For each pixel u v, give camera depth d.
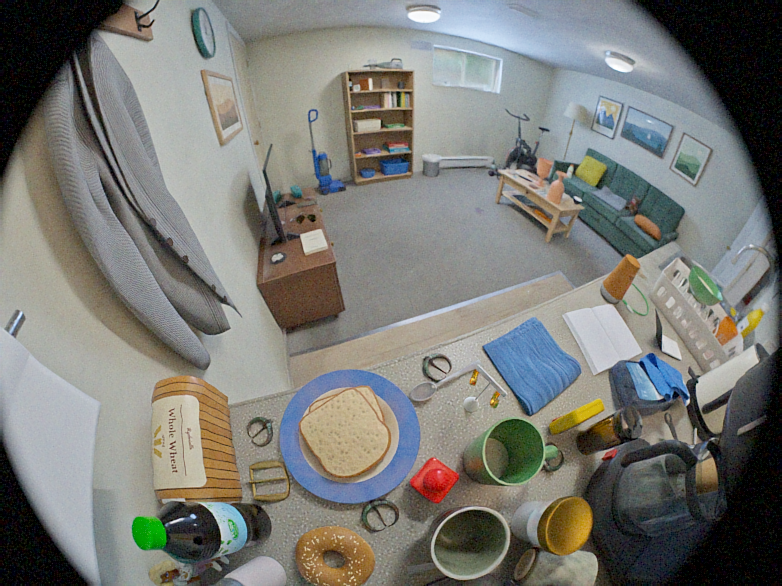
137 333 0.289
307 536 0.211
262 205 1.717
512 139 3.187
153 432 0.209
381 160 2.998
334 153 2.763
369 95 2.266
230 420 0.334
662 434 0.236
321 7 0.935
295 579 0.184
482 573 0.136
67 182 0.101
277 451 0.307
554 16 0.625
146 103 0.278
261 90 1.834
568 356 0.363
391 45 1.805
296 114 2.211
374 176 2.981
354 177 2.902
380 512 0.254
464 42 1.847
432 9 0.994
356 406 0.319
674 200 1.431
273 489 0.270
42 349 0.097
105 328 0.214
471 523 0.224
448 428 0.325
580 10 0.416
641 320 0.413
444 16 1.168
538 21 0.797
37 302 0.096
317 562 0.189
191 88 0.492
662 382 0.261
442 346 0.415
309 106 2.187
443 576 0.187
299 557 0.189
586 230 2.347
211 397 0.293
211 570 0.169
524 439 0.250
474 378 0.312
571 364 0.349
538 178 2.228
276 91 1.909
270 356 1.089
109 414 0.180
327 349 1.467
